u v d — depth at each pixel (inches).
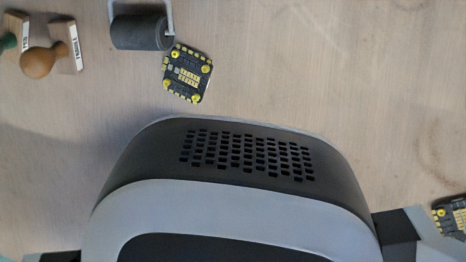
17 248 29.24
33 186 26.61
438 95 17.60
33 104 24.37
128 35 19.55
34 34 22.74
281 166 5.02
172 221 4.40
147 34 19.25
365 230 4.53
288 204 4.46
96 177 24.71
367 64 18.09
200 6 19.45
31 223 27.86
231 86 20.31
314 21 18.16
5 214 28.41
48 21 22.19
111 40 19.91
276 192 4.55
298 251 4.42
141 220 4.41
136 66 21.48
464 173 18.32
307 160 5.27
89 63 22.27
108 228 4.49
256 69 19.66
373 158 19.38
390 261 5.12
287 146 5.41
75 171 25.07
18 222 28.25
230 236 4.39
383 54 17.75
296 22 18.40
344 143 19.56
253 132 5.62
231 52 19.75
